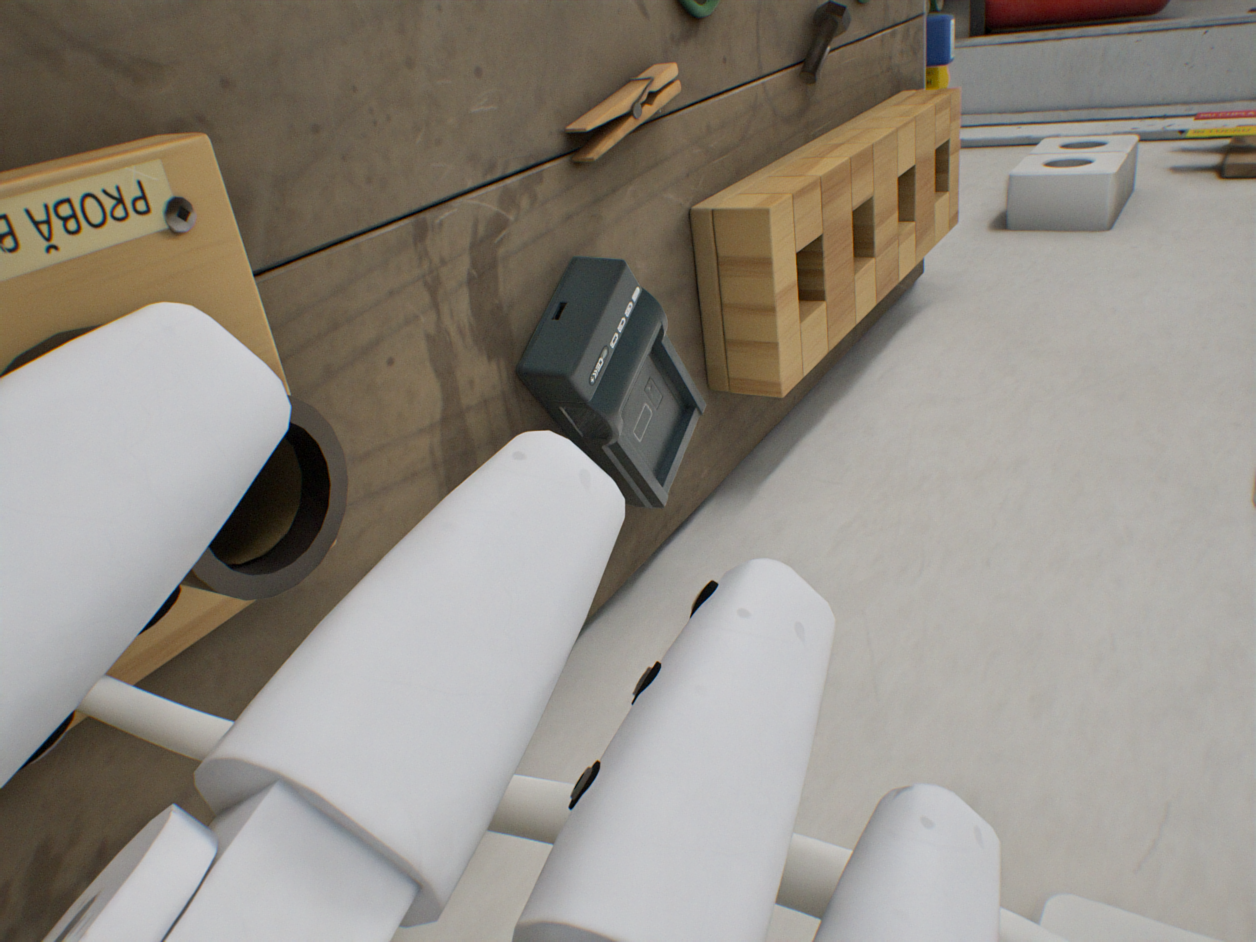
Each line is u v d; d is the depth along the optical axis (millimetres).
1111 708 347
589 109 376
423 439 323
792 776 66
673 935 55
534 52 344
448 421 332
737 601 72
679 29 423
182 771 262
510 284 350
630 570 449
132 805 251
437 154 311
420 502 326
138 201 212
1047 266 776
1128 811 307
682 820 59
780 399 570
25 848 229
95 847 244
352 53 278
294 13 260
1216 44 1880
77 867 241
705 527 494
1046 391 578
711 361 481
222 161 248
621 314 369
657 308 384
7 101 205
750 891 59
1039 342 644
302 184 269
